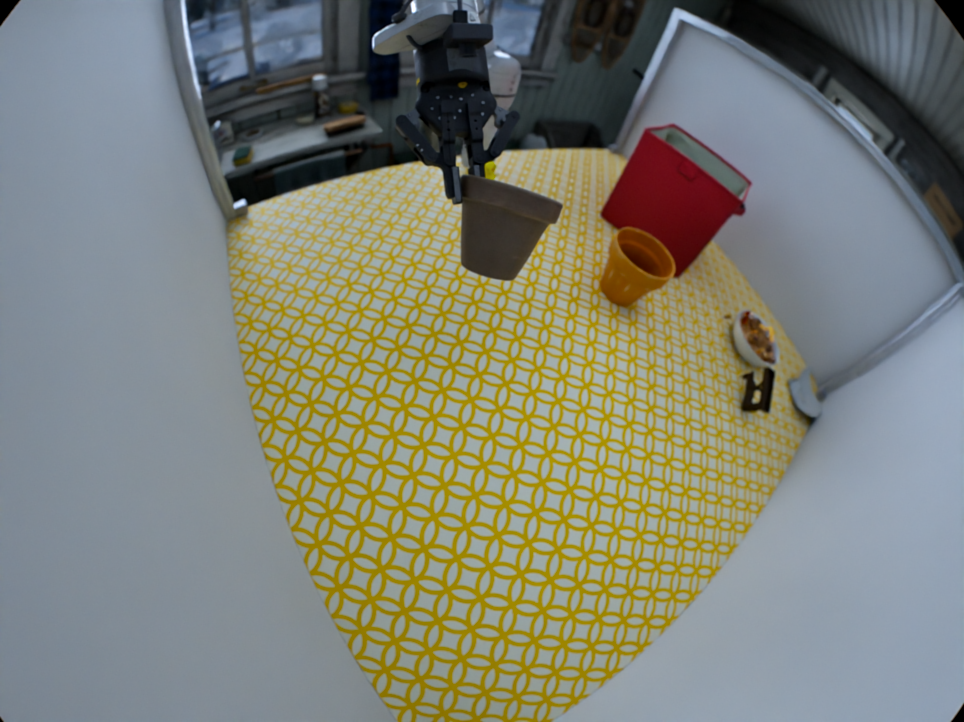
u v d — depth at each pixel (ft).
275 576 0.919
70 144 0.275
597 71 5.071
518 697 1.120
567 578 1.429
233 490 0.940
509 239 1.068
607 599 1.398
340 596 1.232
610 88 5.603
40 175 0.200
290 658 0.671
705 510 1.688
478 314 2.027
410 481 1.532
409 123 0.892
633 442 1.817
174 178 1.038
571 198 2.826
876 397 1.420
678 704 0.766
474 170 1.002
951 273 0.770
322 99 3.355
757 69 1.657
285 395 1.600
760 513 1.727
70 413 0.309
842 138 1.324
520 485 1.610
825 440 1.731
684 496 1.711
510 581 1.391
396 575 1.325
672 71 2.435
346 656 1.044
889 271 1.416
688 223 2.193
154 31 0.539
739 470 1.852
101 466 0.360
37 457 0.201
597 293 2.296
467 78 0.826
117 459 0.417
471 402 1.766
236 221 2.089
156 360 0.707
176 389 0.789
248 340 1.692
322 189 2.366
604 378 1.978
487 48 1.880
